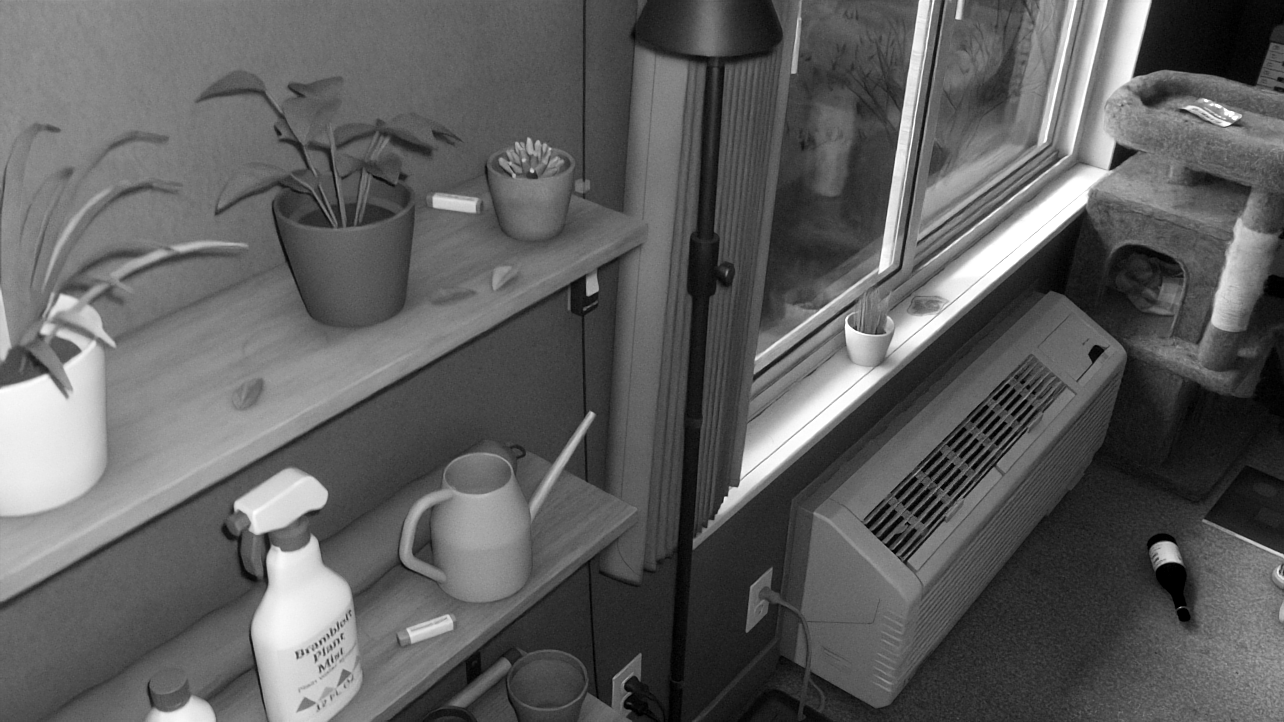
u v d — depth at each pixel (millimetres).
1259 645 2549
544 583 1266
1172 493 2958
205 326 1000
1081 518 2874
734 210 1560
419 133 940
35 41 852
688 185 1454
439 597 1243
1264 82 3469
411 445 1329
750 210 1587
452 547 1204
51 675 1058
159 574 1113
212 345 977
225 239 1039
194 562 1142
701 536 1917
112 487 827
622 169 1454
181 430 883
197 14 943
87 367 776
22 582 767
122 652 1112
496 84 1232
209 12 950
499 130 1260
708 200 1363
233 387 929
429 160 1196
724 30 1064
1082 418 2728
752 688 2389
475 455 1239
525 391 1460
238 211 1039
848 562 2221
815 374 2296
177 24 933
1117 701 2411
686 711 2200
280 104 1034
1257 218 2602
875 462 2356
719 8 1061
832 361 2335
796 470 2203
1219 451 3059
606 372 1586
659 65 1346
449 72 1175
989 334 2783
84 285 949
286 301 1037
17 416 748
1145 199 2873
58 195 906
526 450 1451
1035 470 2559
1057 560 2750
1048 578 2700
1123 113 2712
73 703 1049
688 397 1511
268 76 1014
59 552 781
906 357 2357
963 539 2313
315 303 995
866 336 2274
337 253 953
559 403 1526
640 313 1512
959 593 2432
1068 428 2662
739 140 1492
